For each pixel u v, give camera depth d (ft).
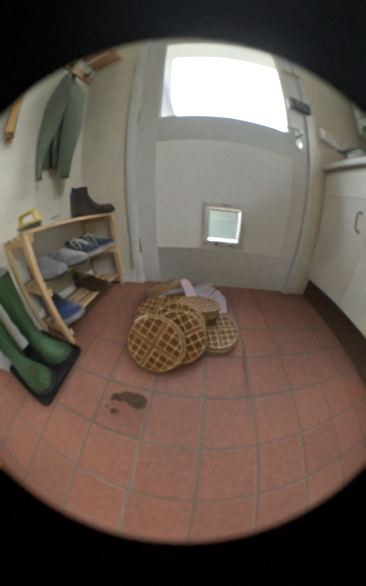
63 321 1.394
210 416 0.906
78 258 1.475
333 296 1.535
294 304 2.309
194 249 2.500
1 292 0.654
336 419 0.479
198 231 2.318
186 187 1.931
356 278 1.040
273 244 2.222
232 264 2.557
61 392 0.879
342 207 1.084
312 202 1.573
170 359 1.217
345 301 1.255
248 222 2.104
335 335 1.463
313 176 1.295
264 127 1.066
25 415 0.460
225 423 0.836
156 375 1.267
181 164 1.716
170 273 2.818
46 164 0.922
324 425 0.504
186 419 0.889
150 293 2.186
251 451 0.567
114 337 1.659
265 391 1.046
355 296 1.055
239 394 1.067
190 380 1.232
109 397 0.991
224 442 0.684
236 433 0.740
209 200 1.983
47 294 1.071
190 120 1.215
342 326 1.339
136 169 1.785
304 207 1.707
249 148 1.386
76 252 1.513
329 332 1.563
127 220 2.311
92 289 2.134
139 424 0.818
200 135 1.379
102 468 0.390
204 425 0.836
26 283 1.124
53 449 0.346
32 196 0.993
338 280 1.426
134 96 0.820
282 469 0.327
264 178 1.634
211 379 1.235
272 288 2.697
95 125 1.160
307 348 1.404
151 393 1.093
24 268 1.187
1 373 0.641
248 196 1.865
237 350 1.535
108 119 1.121
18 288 1.106
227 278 2.724
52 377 0.905
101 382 1.110
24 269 1.189
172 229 2.350
